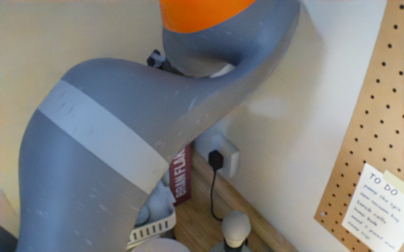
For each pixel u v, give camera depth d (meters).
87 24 0.697
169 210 0.807
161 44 0.846
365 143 0.470
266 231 0.809
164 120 0.284
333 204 0.572
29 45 0.641
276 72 0.607
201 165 0.974
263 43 0.328
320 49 0.506
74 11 0.663
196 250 0.816
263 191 0.788
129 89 0.271
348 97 0.495
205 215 0.898
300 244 0.740
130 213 0.289
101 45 0.745
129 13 0.745
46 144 0.257
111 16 0.722
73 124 0.259
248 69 0.321
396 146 0.427
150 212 0.805
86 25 0.697
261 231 0.829
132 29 0.772
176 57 0.421
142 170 0.283
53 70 0.704
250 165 0.793
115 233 0.273
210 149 0.930
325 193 0.579
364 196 0.505
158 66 0.564
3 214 0.626
